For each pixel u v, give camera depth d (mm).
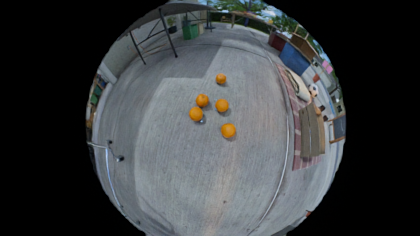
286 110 468
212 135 406
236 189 328
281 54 691
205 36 858
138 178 299
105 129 358
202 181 340
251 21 2226
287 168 349
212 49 656
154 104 450
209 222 243
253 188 326
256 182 337
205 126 418
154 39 1147
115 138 356
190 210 274
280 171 347
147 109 440
